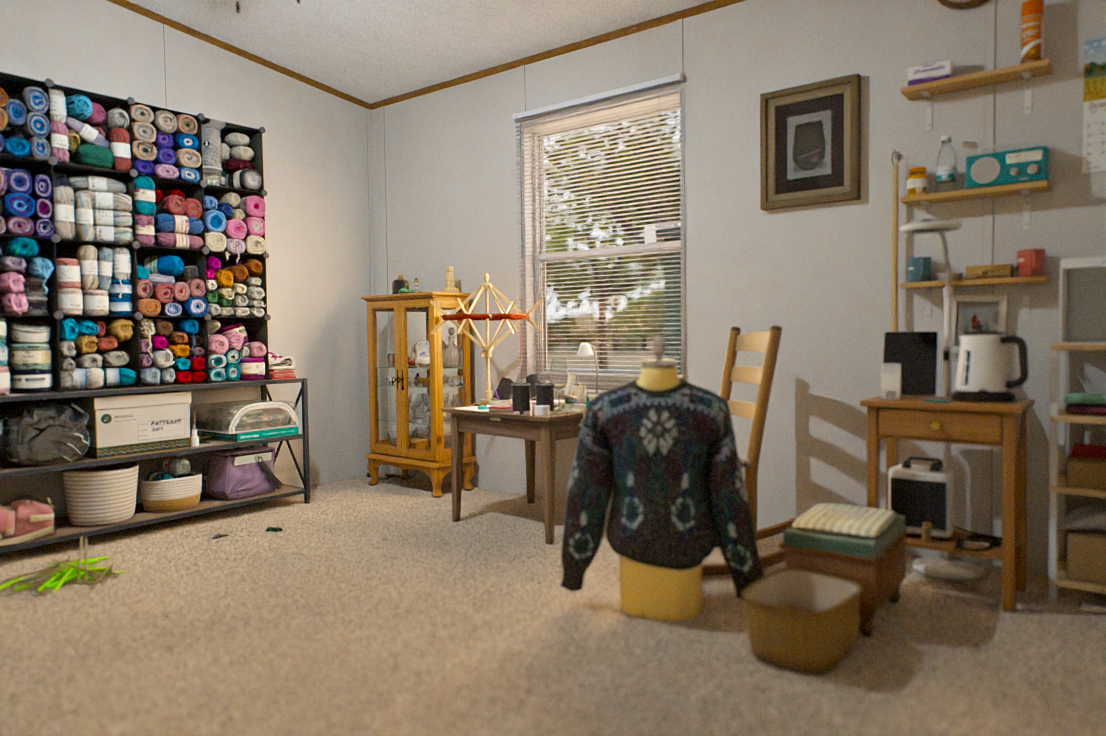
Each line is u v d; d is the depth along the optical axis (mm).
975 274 2699
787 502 3228
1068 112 2589
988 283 2639
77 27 3483
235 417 3673
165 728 1705
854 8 2995
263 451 3829
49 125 3079
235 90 4074
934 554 2889
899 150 2913
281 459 4310
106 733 1680
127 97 3652
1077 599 2426
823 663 1906
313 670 1987
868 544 2119
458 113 4311
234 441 3706
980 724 1673
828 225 3084
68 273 3126
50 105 3101
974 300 2754
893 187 2879
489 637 2178
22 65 3318
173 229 3459
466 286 4321
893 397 2564
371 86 4493
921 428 2453
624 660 2015
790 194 3148
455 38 3827
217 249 3607
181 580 2741
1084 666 1959
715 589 2568
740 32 3281
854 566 2147
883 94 2941
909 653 2037
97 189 3254
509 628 2240
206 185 3565
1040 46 2565
